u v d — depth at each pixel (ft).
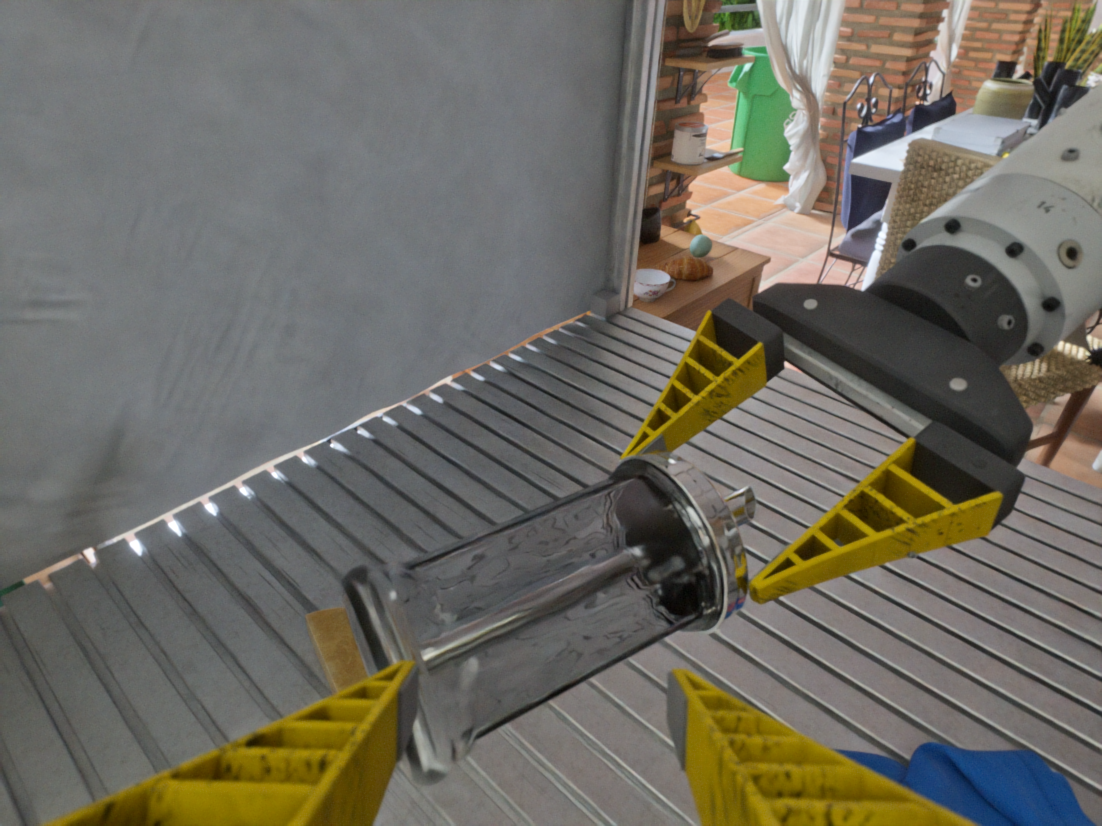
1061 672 2.108
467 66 2.781
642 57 3.358
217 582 2.314
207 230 2.295
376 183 2.683
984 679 2.080
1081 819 1.657
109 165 2.000
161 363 2.344
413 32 2.551
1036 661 2.138
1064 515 2.709
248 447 2.753
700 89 7.308
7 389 2.044
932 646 2.174
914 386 0.880
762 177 15.580
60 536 2.335
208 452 2.615
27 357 2.044
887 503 0.814
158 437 2.443
